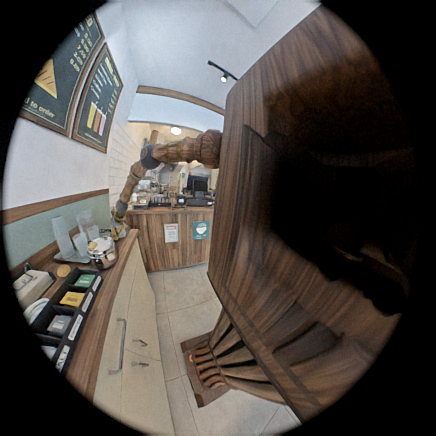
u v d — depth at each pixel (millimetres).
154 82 620
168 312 678
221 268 120
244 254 73
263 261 62
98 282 135
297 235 56
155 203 1109
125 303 215
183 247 1280
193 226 1283
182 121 1088
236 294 77
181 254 1288
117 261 273
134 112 714
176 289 998
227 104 102
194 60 432
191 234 1298
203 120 1223
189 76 643
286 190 75
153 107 822
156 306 694
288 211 76
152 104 798
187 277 1235
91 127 231
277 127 66
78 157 204
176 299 861
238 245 81
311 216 79
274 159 64
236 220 87
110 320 98
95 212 439
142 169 292
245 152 74
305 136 66
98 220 477
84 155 251
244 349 67
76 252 160
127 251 357
